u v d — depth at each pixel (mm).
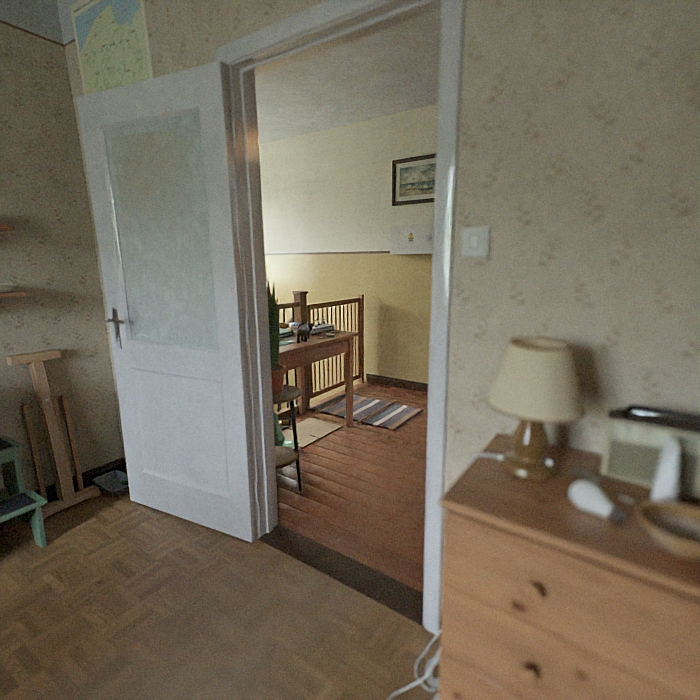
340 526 2121
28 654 1489
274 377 2162
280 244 4999
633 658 752
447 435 1375
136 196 1934
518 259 1160
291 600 1674
